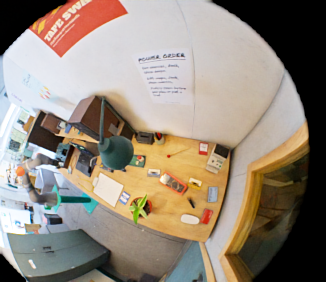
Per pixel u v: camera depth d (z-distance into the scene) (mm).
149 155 853
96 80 449
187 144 764
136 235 1329
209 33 96
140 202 623
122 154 333
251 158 344
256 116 266
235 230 266
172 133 810
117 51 263
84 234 1514
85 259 866
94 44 224
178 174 723
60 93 604
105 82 458
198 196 620
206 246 475
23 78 321
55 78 424
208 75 255
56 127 1185
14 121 3234
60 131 1256
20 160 4198
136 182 821
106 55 285
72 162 1214
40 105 882
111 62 323
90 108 531
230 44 89
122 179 873
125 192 816
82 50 248
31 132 985
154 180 774
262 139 249
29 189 774
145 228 1328
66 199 1317
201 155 699
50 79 427
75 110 574
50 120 1069
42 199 909
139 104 588
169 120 653
